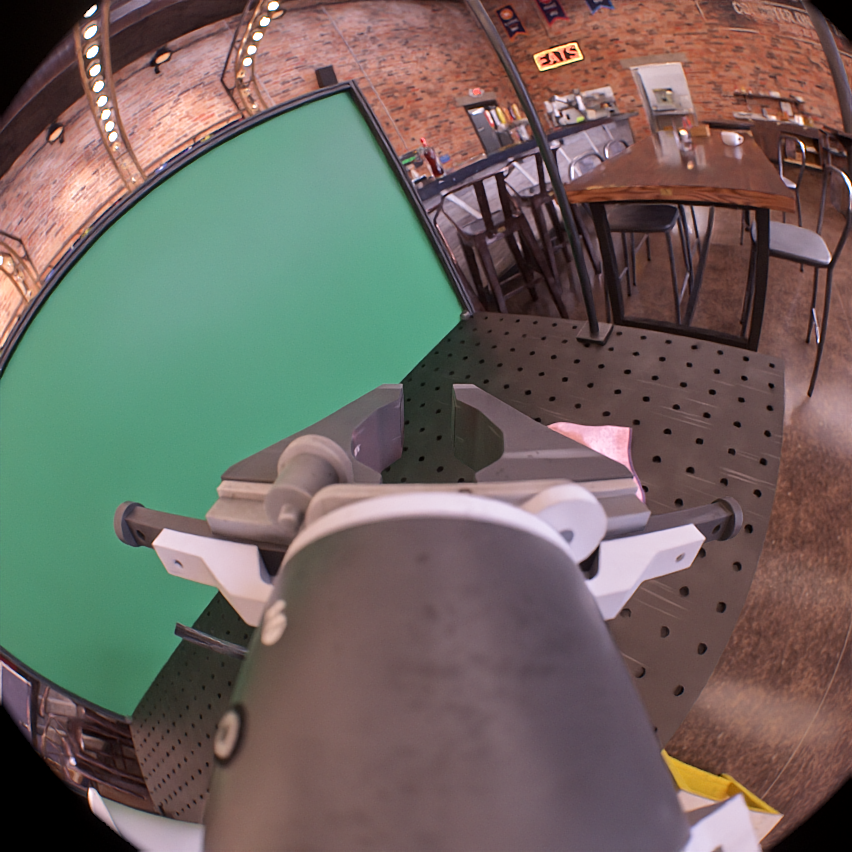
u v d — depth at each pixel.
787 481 0.777
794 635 0.451
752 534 0.260
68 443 0.291
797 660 0.387
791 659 0.406
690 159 0.889
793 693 0.319
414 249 0.719
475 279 2.034
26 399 0.208
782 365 0.360
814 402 0.856
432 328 0.818
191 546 0.053
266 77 2.545
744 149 0.859
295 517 0.050
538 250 1.704
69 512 0.292
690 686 0.192
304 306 0.583
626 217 1.310
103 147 1.413
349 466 0.067
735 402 0.376
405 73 3.878
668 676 0.213
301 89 2.988
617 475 0.076
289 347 0.584
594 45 3.461
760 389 0.363
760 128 2.450
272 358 0.565
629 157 1.171
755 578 0.663
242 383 0.534
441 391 0.695
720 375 0.417
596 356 0.571
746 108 2.538
